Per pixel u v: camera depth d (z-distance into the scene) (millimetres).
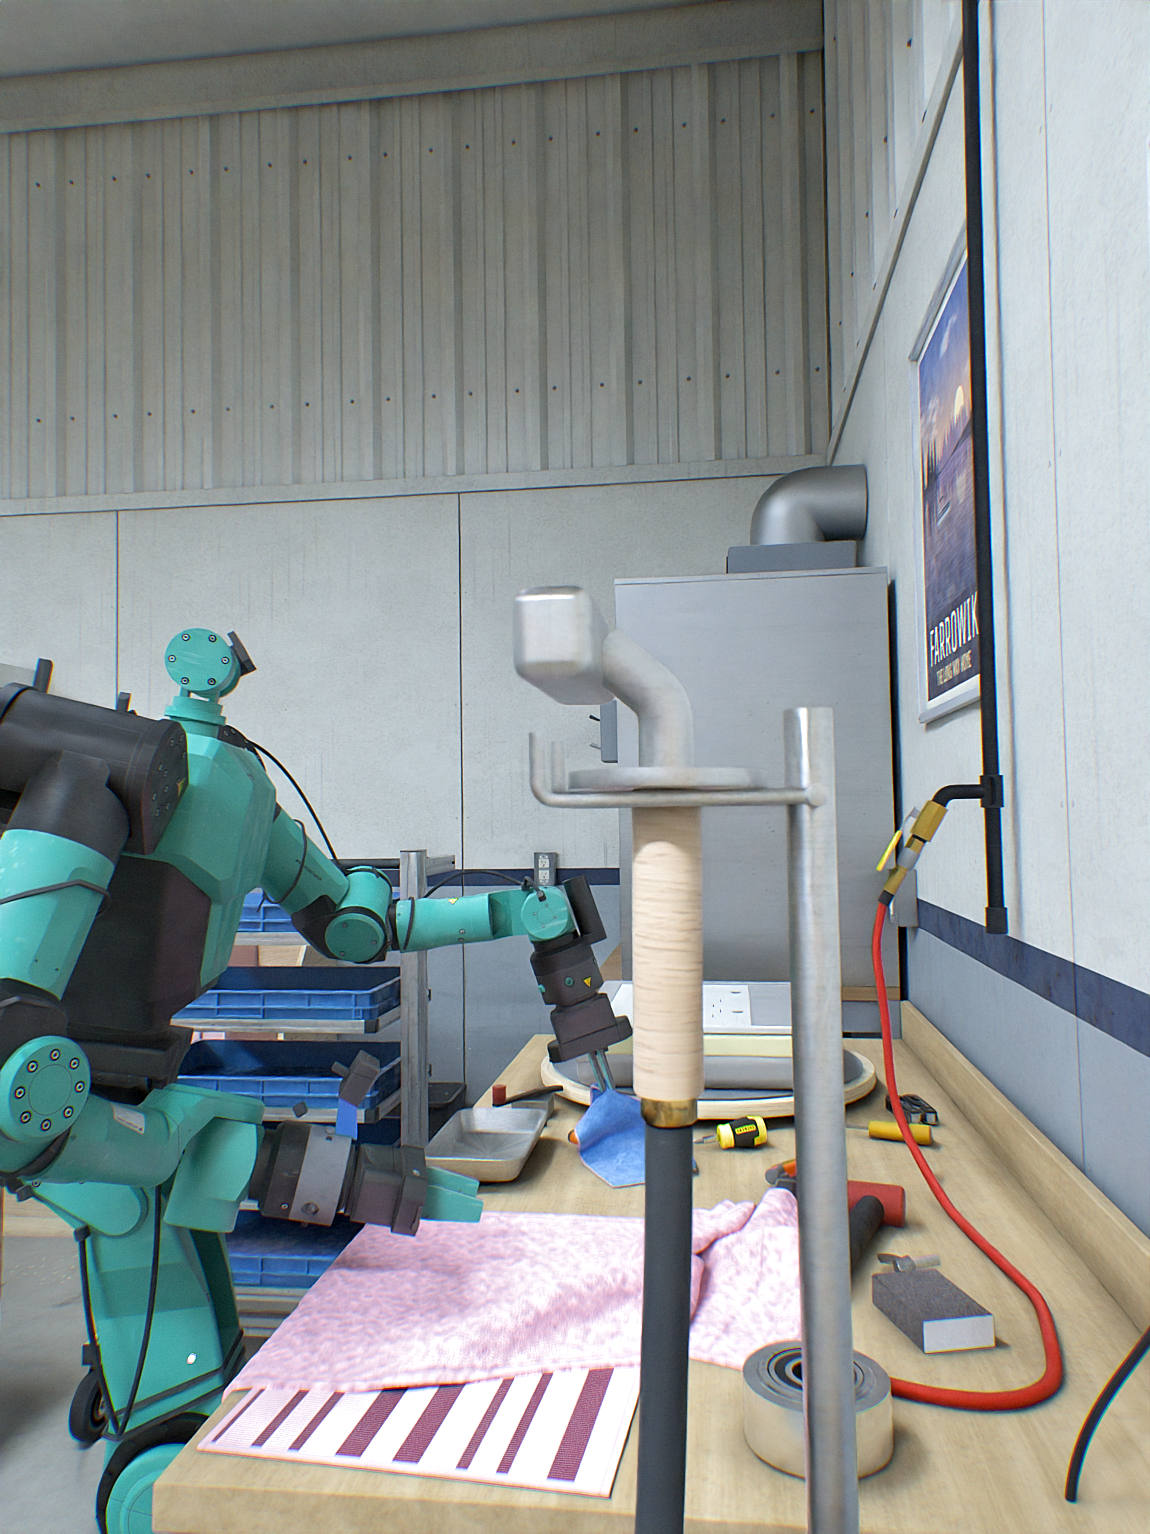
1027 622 1381
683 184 3823
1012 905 1482
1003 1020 1547
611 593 3773
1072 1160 1257
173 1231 1082
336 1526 774
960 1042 1834
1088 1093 1194
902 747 2340
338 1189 1030
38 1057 821
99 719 932
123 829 927
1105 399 1096
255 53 3992
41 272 4136
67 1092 841
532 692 3792
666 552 3754
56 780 900
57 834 880
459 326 3896
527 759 3782
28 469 4099
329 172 4002
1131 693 1041
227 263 4038
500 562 3831
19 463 4109
